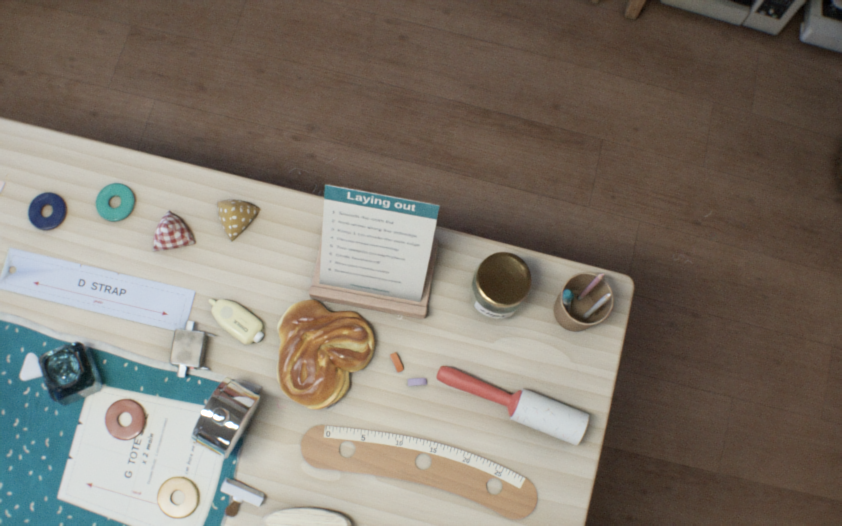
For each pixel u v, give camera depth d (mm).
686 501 2234
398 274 1336
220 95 2439
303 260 1404
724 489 2244
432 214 1228
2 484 1304
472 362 1377
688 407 2290
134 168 1428
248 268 1398
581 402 1369
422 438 1348
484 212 2390
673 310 2348
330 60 2475
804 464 2265
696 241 2395
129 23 2481
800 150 2472
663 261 2379
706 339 2334
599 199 2412
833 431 2288
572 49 2513
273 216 1419
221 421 1209
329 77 2463
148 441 1329
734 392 2304
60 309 1371
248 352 1368
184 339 1338
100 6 2491
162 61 2457
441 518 1321
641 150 2450
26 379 1340
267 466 1329
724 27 2552
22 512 1296
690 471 2252
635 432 2270
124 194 1408
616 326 1399
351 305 1383
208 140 2408
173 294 1382
